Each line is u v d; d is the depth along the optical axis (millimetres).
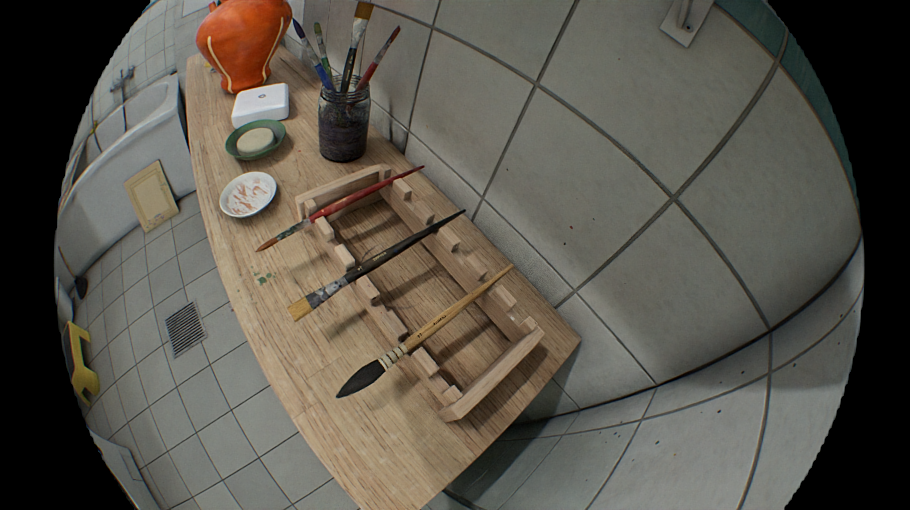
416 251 329
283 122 392
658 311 239
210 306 947
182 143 929
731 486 84
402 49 312
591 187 240
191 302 917
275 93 384
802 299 118
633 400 291
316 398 220
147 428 564
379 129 433
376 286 293
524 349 244
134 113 805
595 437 288
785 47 50
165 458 544
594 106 201
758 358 146
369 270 250
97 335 584
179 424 657
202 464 620
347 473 193
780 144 101
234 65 344
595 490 199
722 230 166
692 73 131
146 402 619
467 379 267
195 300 929
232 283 246
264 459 737
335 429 211
